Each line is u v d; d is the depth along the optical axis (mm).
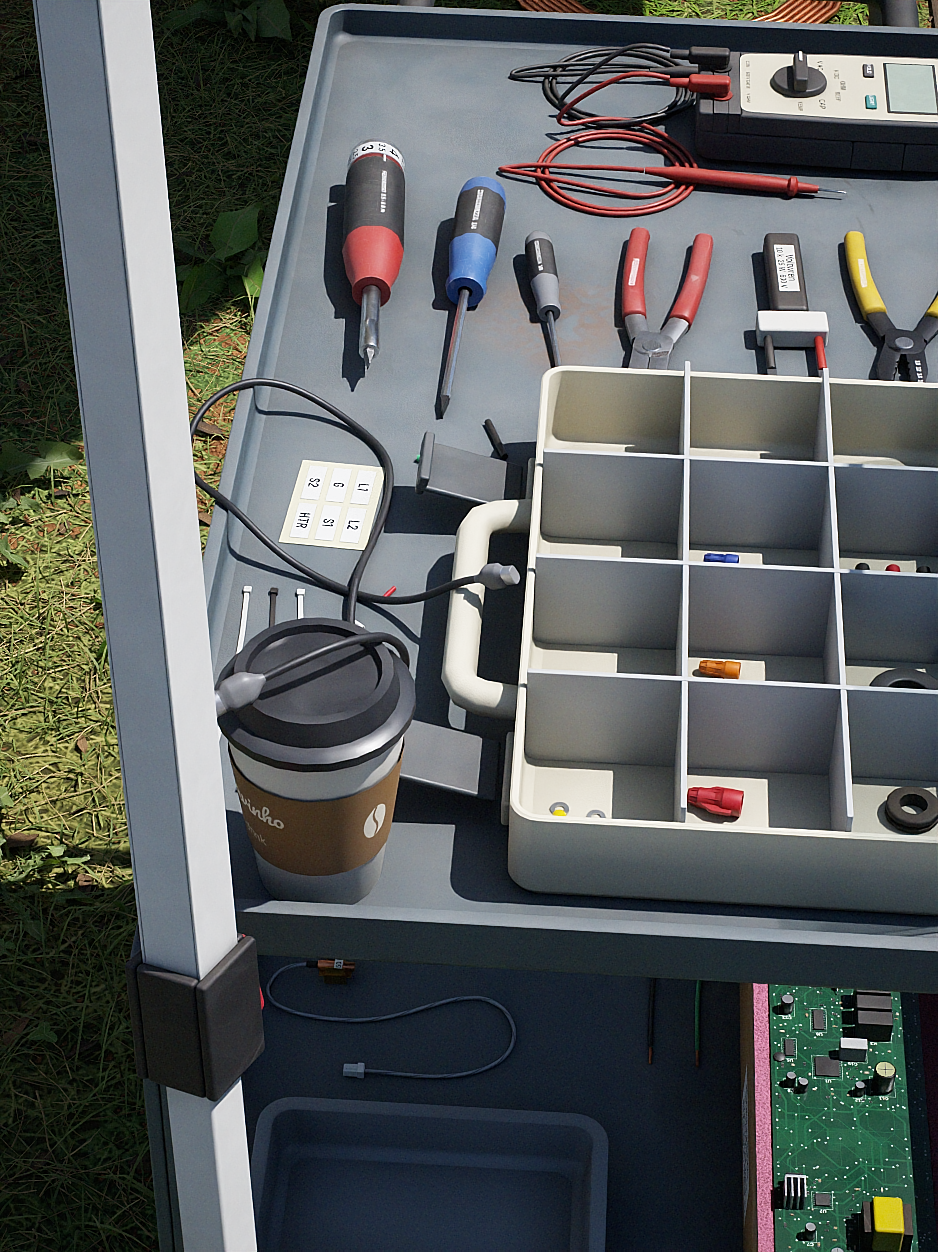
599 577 1411
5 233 3269
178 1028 1185
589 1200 1536
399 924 1274
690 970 1282
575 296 1691
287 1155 1587
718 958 1275
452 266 1678
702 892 1302
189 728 1122
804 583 1405
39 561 2817
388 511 1531
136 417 1046
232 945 1192
